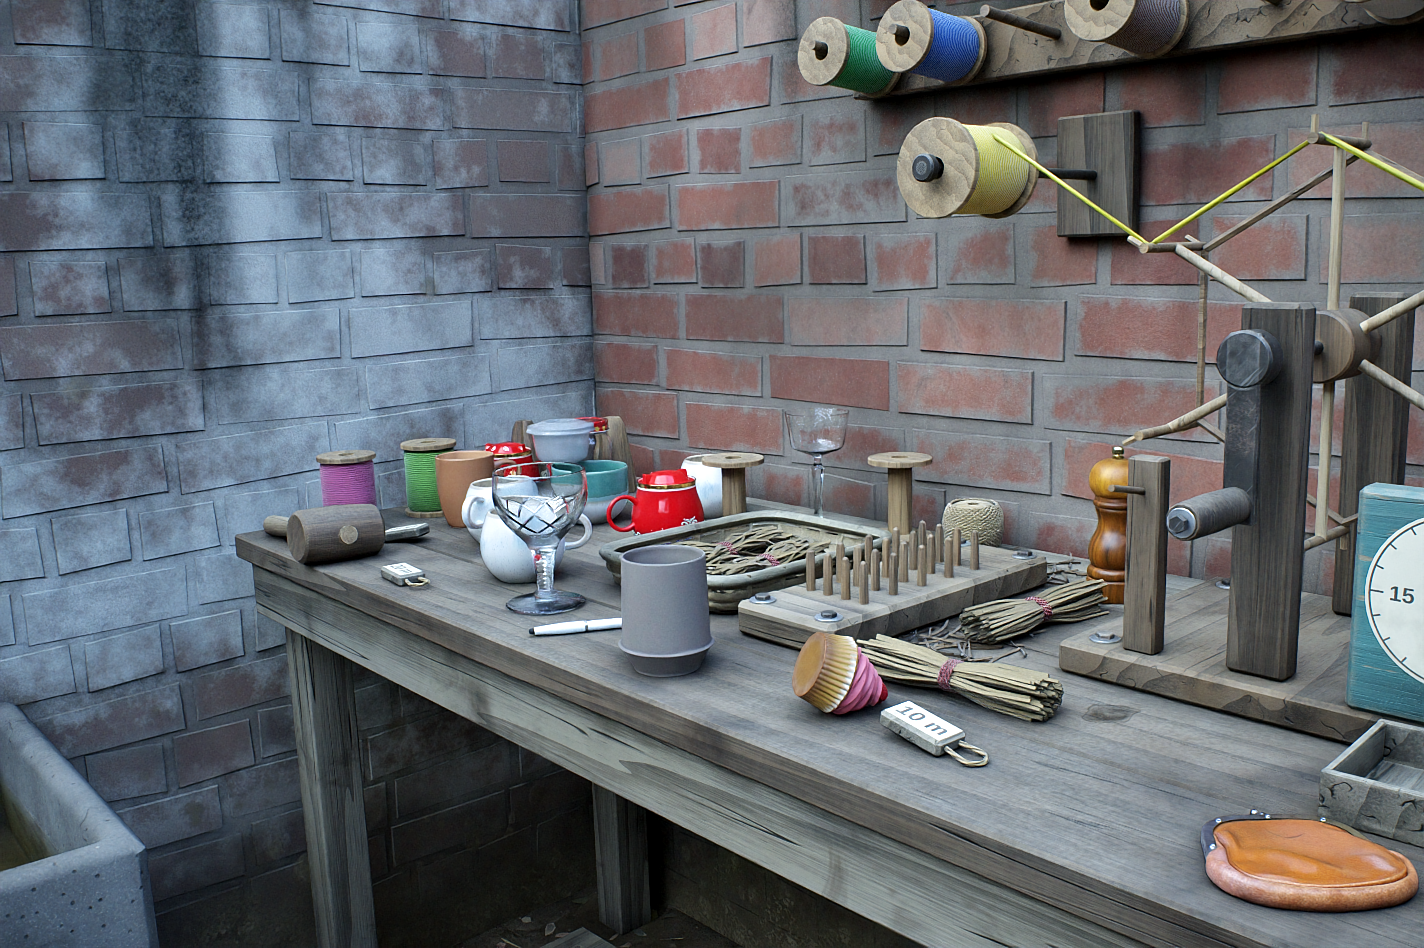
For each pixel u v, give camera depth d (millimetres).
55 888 1164
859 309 1748
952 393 1644
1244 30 1257
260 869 1922
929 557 1313
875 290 1720
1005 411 1584
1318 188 1252
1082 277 1475
